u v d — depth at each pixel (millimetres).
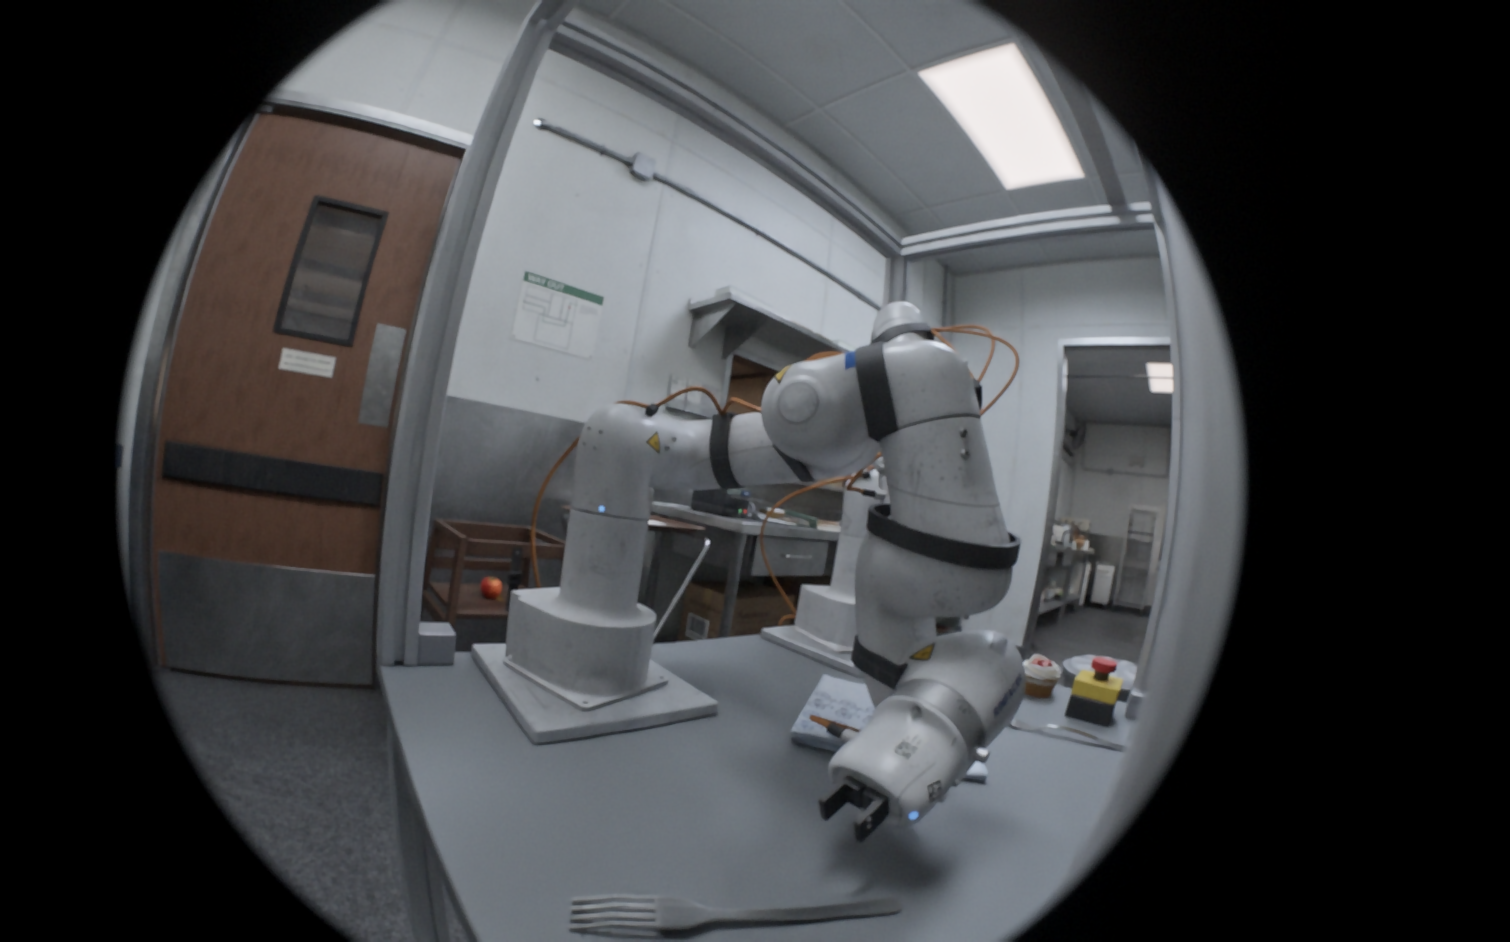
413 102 1459
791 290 2715
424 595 1541
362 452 1595
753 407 484
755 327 2308
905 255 929
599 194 1984
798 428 369
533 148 1782
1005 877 230
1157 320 2516
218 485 1284
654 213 2153
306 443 1472
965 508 303
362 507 1610
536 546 1510
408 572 460
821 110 2357
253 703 1246
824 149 2725
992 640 306
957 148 2356
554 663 453
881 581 349
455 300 460
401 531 451
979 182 2602
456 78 1533
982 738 263
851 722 471
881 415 339
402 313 1625
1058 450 3151
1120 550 6650
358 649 1617
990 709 271
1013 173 2379
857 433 372
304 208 1341
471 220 465
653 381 2241
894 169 2750
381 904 703
